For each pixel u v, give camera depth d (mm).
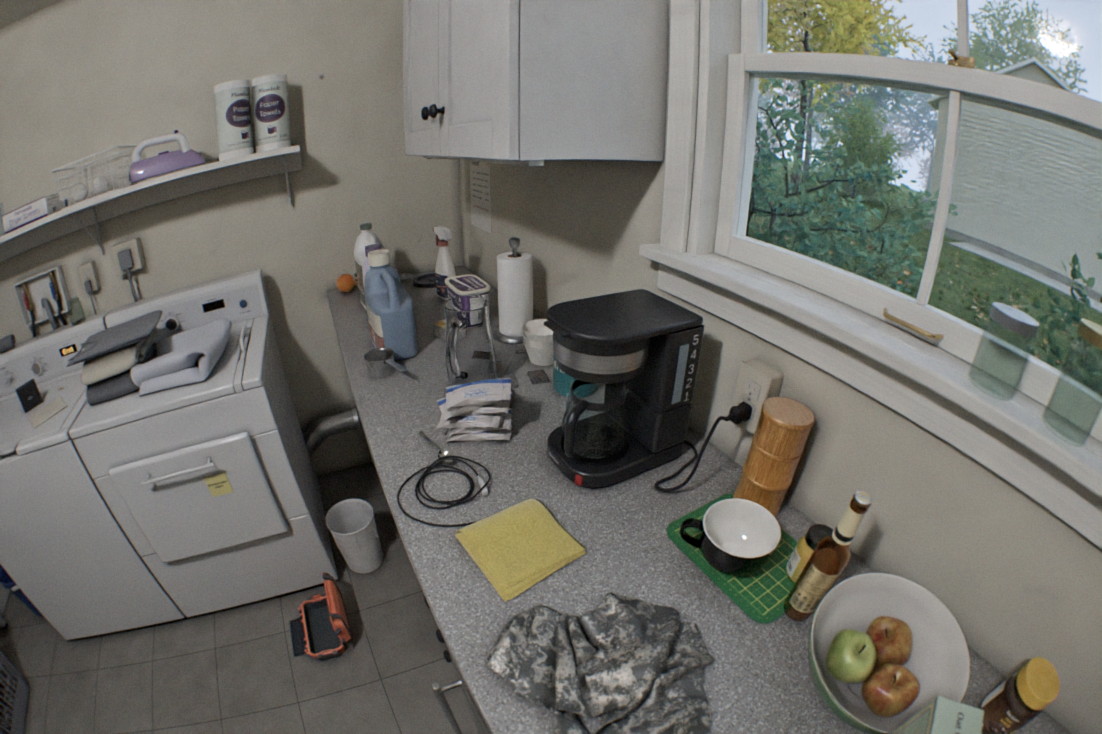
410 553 677
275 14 1181
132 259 1257
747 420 784
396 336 1204
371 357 1185
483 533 690
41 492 836
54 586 925
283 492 1325
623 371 717
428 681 1283
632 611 573
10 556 787
